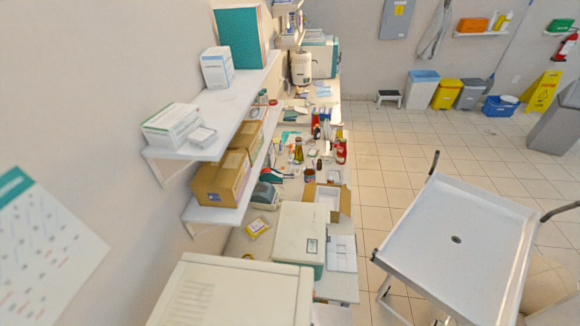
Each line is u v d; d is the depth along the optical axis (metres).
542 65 3.585
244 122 1.136
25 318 0.423
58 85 0.455
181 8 0.811
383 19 3.424
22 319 0.419
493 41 3.482
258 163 1.077
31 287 0.429
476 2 3.222
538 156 2.954
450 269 1.303
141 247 0.694
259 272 0.673
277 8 1.961
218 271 0.682
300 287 0.634
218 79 0.942
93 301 0.554
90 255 0.536
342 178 1.657
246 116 1.264
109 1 0.548
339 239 1.281
